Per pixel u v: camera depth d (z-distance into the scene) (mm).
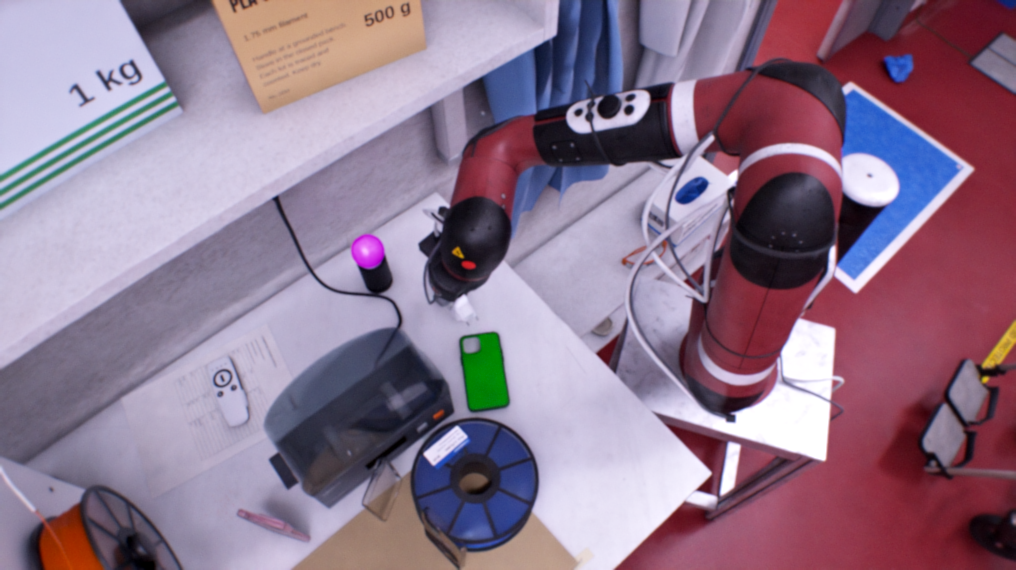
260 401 1093
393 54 621
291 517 997
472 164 836
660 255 1828
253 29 518
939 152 2588
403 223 1284
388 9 576
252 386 1107
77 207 538
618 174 1919
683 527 1842
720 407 903
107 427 1065
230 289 1109
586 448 1057
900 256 2324
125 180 553
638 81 1490
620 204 1971
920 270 2294
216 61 632
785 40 2935
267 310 1184
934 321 2186
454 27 656
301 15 533
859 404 2032
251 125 586
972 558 1783
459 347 1148
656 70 1418
